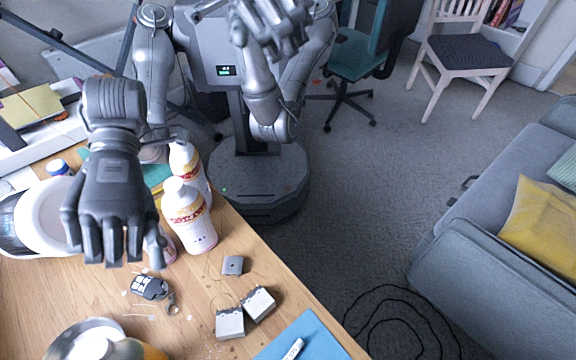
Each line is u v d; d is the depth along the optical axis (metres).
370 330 1.269
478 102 2.286
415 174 1.830
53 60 1.518
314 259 1.483
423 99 2.318
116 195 0.354
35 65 1.558
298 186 1.455
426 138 2.035
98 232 0.349
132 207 0.354
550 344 0.894
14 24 1.129
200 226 0.594
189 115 1.936
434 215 1.640
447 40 1.917
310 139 2.040
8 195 0.606
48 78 1.630
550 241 0.937
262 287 0.597
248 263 0.661
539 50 2.253
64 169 0.789
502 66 1.797
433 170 1.850
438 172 1.839
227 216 0.741
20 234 0.502
